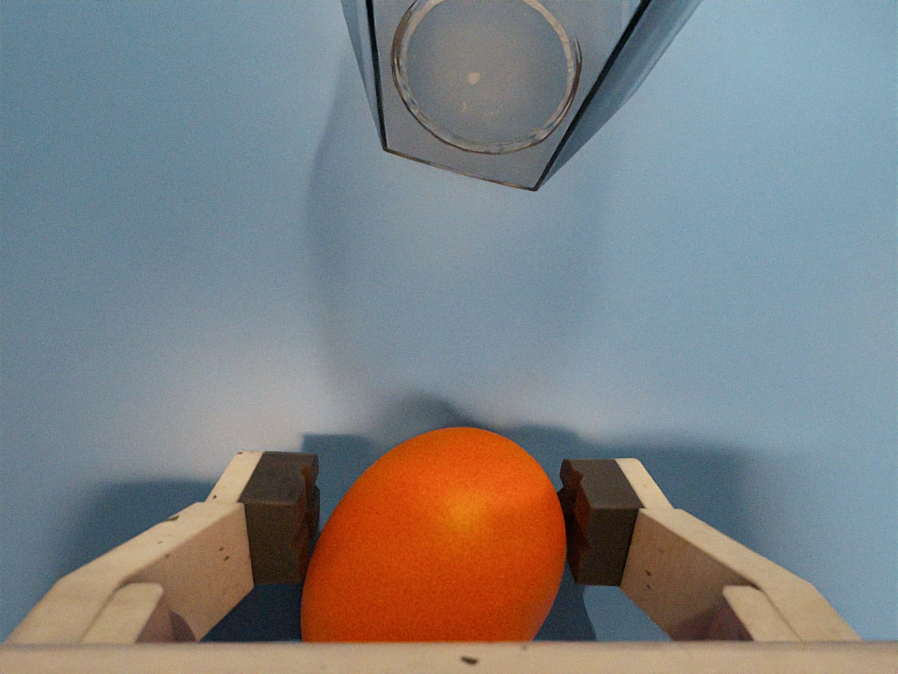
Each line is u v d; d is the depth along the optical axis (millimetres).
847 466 126
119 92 123
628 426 123
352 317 121
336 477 116
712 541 75
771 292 130
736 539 121
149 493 112
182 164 122
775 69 138
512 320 124
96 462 112
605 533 84
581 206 129
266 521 80
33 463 111
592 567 87
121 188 121
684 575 76
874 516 125
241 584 81
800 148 136
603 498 84
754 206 133
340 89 128
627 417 123
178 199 121
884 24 143
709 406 125
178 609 71
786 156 135
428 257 124
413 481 82
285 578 85
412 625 73
